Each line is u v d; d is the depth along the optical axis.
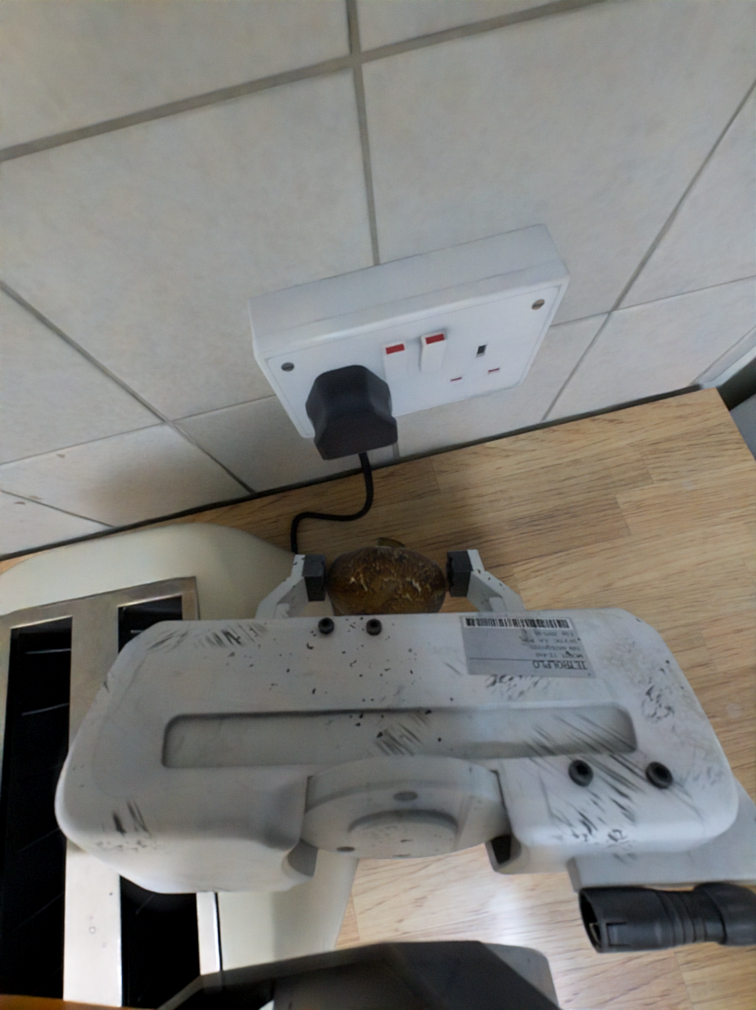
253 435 0.305
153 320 0.188
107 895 0.161
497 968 0.070
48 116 0.115
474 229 0.180
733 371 0.405
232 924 0.156
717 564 0.353
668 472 0.380
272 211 0.154
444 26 0.115
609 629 0.148
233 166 0.137
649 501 0.374
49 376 0.206
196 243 0.159
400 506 0.394
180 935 0.189
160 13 0.101
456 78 0.127
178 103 0.120
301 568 0.190
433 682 0.133
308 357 0.186
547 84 0.134
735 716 0.321
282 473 0.380
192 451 0.307
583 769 0.108
